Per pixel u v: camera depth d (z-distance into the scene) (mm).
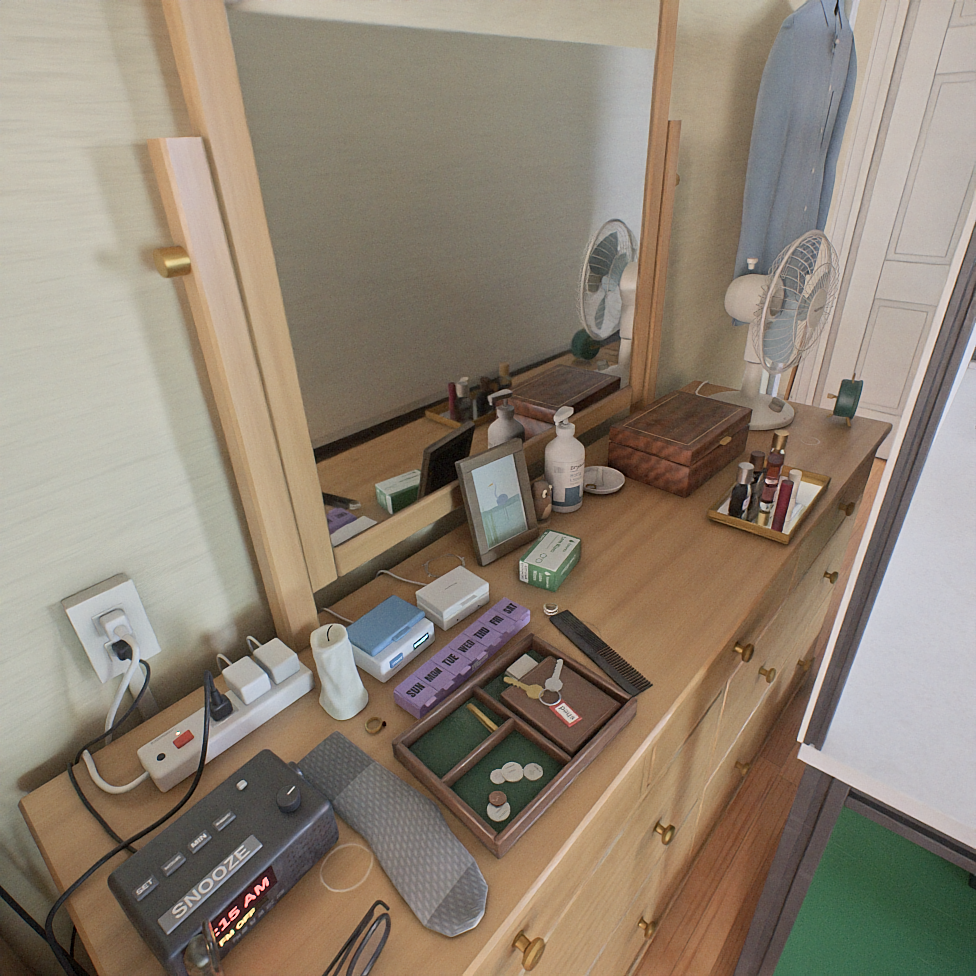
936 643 838
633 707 731
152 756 688
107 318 635
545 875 594
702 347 1787
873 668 805
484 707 758
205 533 794
